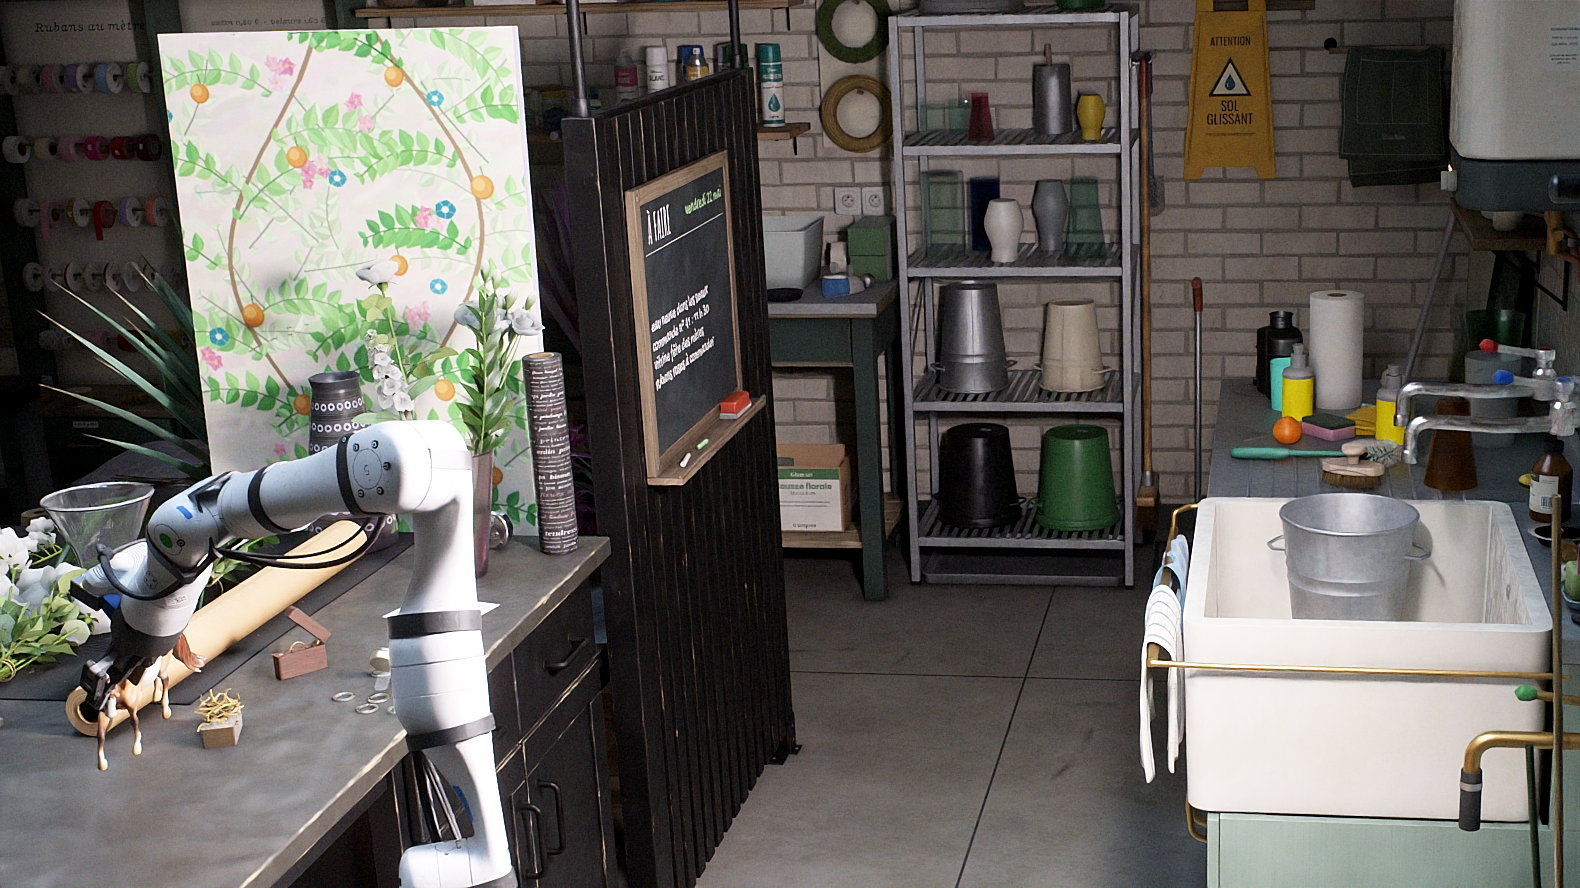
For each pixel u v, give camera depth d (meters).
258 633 3.054
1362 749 2.936
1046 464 5.886
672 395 3.728
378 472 1.930
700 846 4.011
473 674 1.967
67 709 2.677
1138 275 5.938
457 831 2.074
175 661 2.816
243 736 2.674
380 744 2.635
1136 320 5.977
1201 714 2.957
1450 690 2.889
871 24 5.849
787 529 5.868
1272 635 2.902
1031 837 4.278
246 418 3.582
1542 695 2.635
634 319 3.544
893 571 6.025
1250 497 3.535
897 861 4.189
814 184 6.053
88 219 6.283
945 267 5.614
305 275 3.496
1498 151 3.324
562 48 6.040
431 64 3.368
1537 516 3.343
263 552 3.450
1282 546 3.507
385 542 3.440
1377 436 3.821
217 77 3.428
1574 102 3.283
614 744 4.405
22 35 6.239
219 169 3.470
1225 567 3.532
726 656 4.185
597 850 3.527
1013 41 5.843
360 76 3.391
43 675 2.909
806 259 5.700
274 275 3.505
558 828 3.230
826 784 4.569
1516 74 3.284
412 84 3.382
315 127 3.426
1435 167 5.694
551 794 3.298
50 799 2.497
